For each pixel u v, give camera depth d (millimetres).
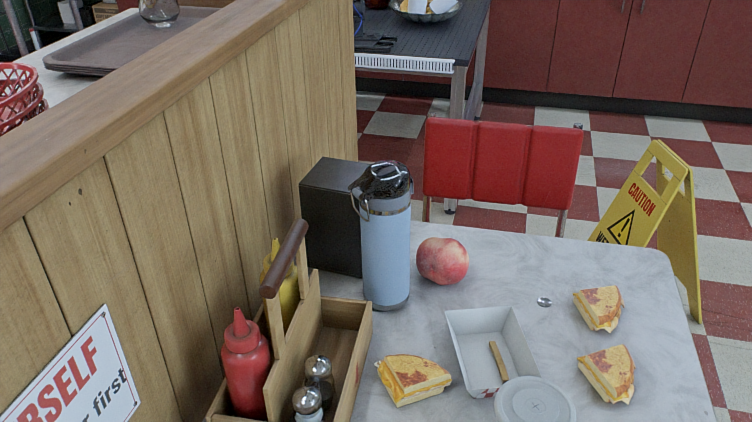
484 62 3240
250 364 728
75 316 595
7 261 504
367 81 3759
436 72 2235
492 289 1057
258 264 1029
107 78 660
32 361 546
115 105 597
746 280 2215
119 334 669
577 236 2462
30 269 530
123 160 637
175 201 747
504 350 936
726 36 3041
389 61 2259
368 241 937
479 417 833
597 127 3313
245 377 737
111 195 625
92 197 597
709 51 3099
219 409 782
